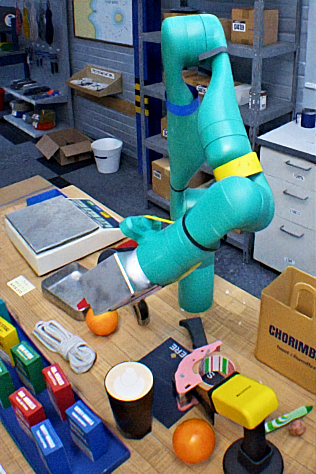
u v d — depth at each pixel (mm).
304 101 2530
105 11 3798
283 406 720
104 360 828
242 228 542
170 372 805
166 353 856
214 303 1017
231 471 578
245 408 543
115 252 600
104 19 3832
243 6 2734
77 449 617
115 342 881
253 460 569
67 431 650
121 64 3784
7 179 3542
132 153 3931
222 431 670
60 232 1156
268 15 2322
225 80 657
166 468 595
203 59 721
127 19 3593
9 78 5768
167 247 562
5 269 1105
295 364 764
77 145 3898
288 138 2208
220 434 664
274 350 798
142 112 2955
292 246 2215
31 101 4231
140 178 3642
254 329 929
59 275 1070
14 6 5255
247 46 2304
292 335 756
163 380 784
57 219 1222
